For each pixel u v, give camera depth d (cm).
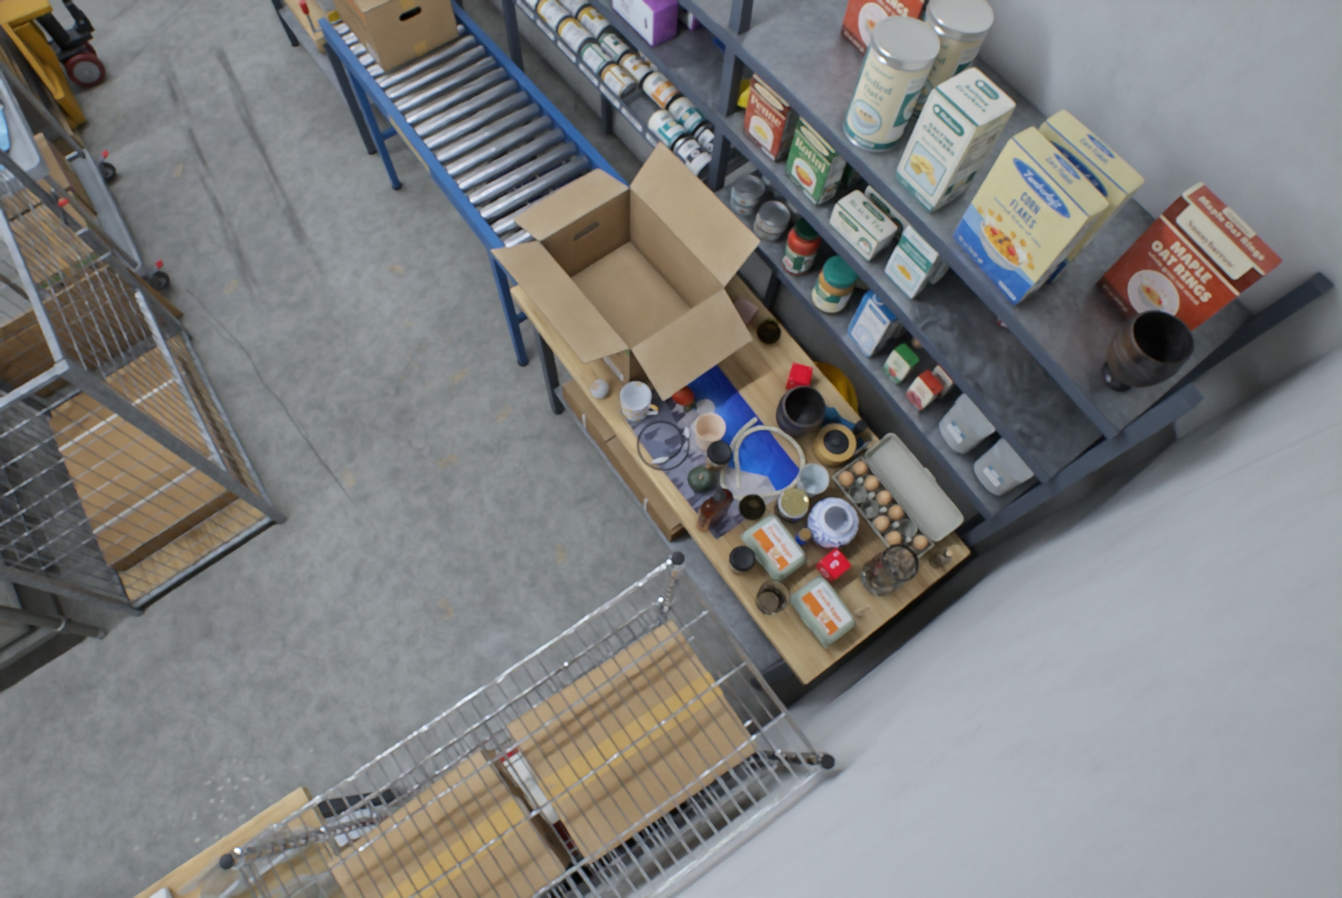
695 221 201.9
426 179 349.1
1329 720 40.3
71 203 268.5
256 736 264.8
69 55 352.7
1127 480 179.9
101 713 265.7
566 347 223.2
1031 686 88.0
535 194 246.0
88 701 267.0
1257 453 106.8
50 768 258.5
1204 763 45.4
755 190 209.1
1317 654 47.2
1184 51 128.0
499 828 132.5
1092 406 135.8
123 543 269.8
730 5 169.5
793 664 193.6
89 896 244.6
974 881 53.2
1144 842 42.4
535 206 215.6
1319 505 70.4
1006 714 85.2
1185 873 37.4
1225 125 129.1
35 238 293.9
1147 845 42.0
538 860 130.8
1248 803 38.8
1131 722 58.7
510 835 132.2
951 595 235.8
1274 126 122.5
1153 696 60.0
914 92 140.3
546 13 238.1
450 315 324.3
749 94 176.5
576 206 211.6
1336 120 114.9
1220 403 162.0
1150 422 127.9
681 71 195.8
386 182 348.5
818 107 158.8
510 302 271.7
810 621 192.0
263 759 262.1
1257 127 124.8
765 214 206.4
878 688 170.4
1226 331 142.1
